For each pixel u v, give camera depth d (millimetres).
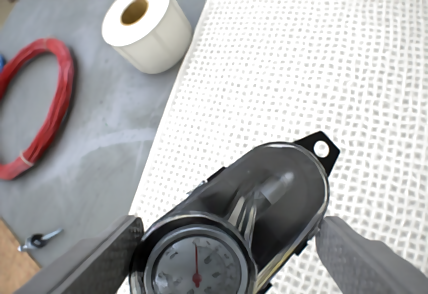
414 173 194
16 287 314
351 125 223
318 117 235
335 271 103
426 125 200
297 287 203
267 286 117
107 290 90
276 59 267
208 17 318
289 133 241
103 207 298
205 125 276
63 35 441
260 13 291
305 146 127
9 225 357
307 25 266
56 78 408
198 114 283
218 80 286
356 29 245
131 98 329
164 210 265
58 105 351
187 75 304
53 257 307
